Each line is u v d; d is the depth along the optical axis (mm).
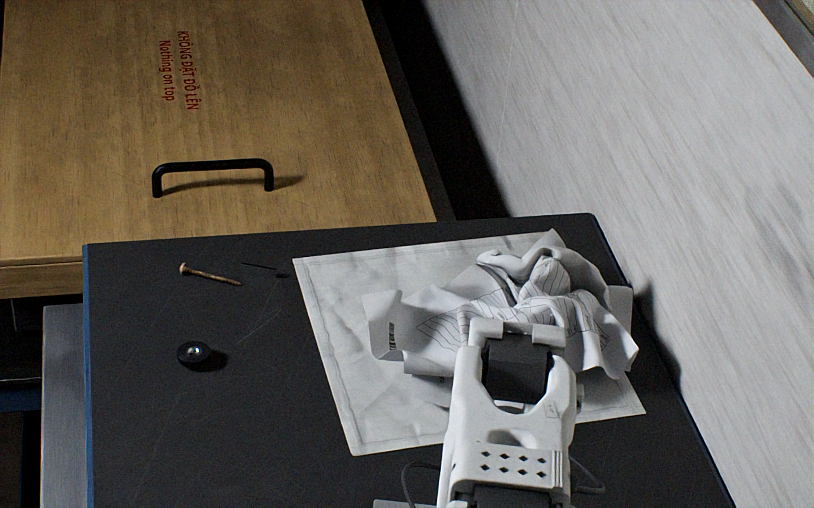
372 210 1413
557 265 1099
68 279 1345
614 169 1219
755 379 965
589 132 1278
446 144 1861
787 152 895
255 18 1705
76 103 1534
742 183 964
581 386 711
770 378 941
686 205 1065
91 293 1146
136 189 1417
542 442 657
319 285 1170
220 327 1123
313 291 1164
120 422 1034
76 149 1465
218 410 1050
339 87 1592
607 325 1111
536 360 717
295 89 1583
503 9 1539
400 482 1005
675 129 1077
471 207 1746
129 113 1525
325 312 1144
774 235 921
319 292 1163
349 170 1465
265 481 998
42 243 1340
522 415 675
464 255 1214
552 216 1267
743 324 978
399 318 1125
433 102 1923
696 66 1029
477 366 710
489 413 674
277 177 1448
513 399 721
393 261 1201
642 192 1155
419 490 1000
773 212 921
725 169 991
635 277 1185
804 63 833
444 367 1055
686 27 1042
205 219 1385
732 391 1004
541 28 1404
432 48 1907
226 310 1140
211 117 1528
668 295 1113
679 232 1082
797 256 891
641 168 1154
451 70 1804
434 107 1919
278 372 1086
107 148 1470
